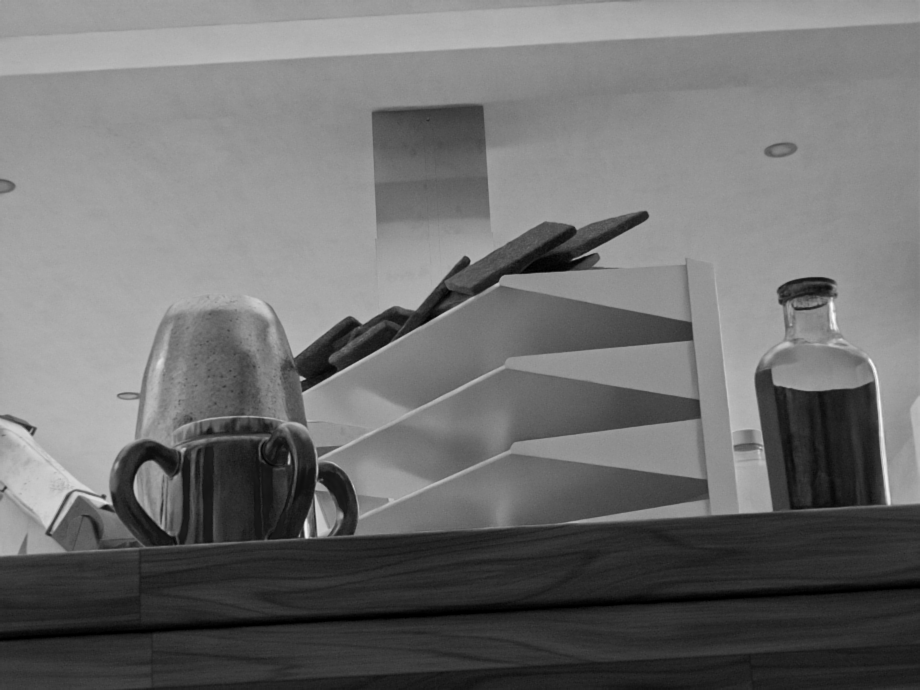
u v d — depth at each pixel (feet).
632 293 4.947
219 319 4.488
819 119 15.687
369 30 13.583
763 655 3.340
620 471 4.778
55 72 13.537
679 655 3.343
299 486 3.610
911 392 23.266
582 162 16.251
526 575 3.374
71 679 3.353
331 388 5.417
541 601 3.360
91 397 21.712
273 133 15.385
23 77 13.577
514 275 4.736
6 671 3.360
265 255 17.881
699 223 17.703
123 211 16.721
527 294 4.771
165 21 13.548
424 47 13.530
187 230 17.206
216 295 4.539
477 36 13.548
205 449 3.725
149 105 14.103
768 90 15.123
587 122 15.504
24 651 3.371
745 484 27.164
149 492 4.396
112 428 22.907
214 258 17.884
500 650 3.353
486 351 5.178
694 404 5.008
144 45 13.584
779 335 20.924
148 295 18.716
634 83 14.186
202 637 3.372
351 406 5.592
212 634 3.373
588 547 3.388
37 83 13.675
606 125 15.578
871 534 3.384
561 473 4.765
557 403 4.934
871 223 17.932
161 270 18.102
